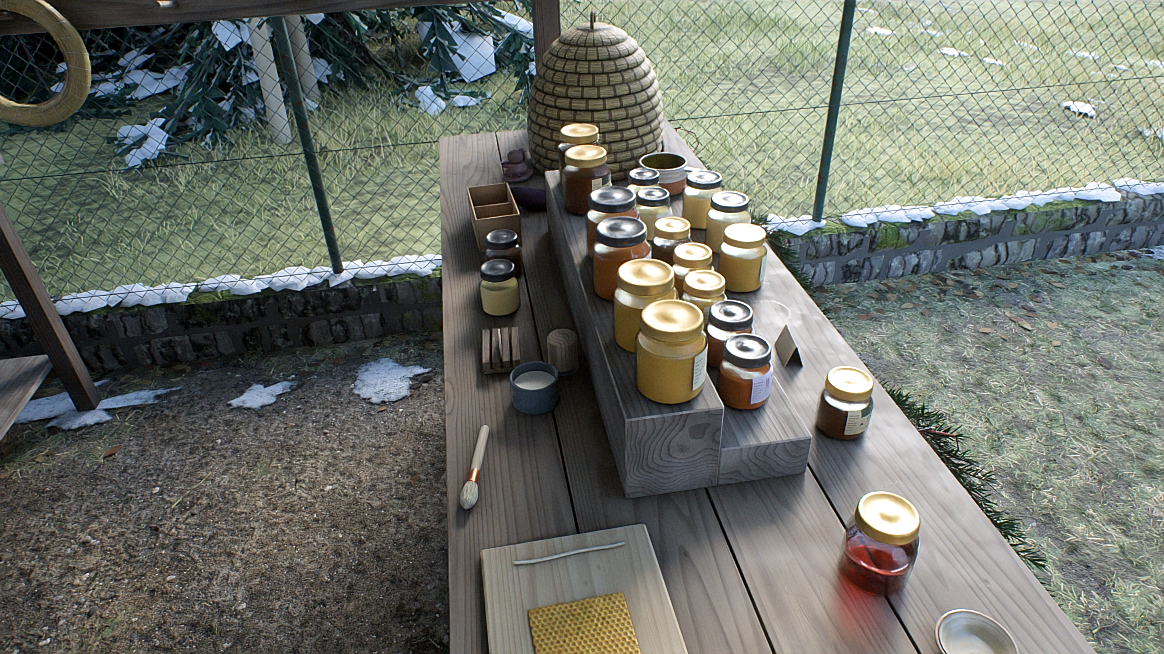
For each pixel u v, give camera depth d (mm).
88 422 2303
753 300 1266
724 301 1003
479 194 1546
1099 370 2341
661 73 5194
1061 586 1702
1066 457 2036
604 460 962
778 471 919
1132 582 1704
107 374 2513
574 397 1070
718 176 1460
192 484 2071
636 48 1645
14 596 1785
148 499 2032
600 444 987
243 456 2159
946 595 779
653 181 1360
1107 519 1856
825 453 958
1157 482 1950
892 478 918
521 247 1456
